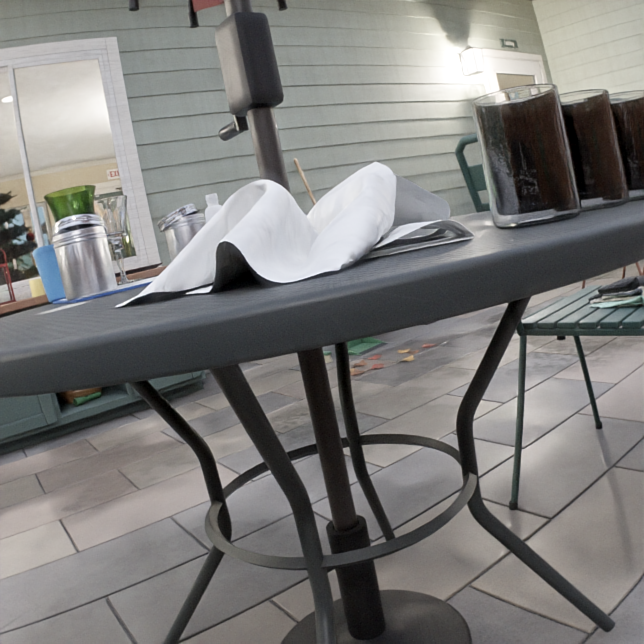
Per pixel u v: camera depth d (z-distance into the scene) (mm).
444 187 4860
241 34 754
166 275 476
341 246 421
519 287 330
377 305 315
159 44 3496
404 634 909
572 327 1210
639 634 803
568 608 950
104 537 1652
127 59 3391
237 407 544
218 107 3733
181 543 1546
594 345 2537
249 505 1715
